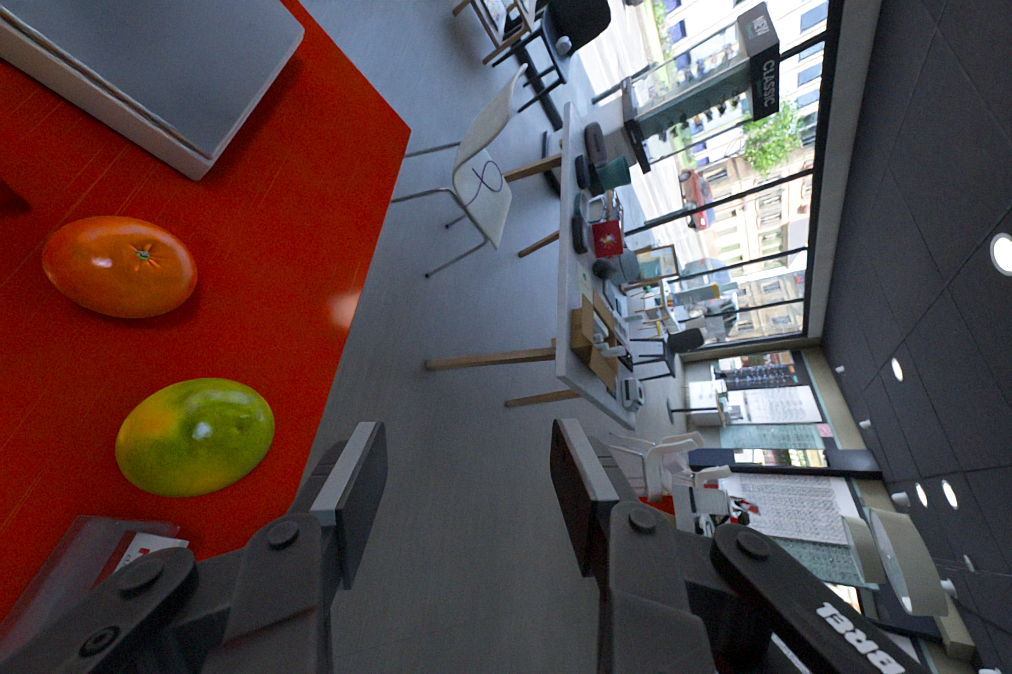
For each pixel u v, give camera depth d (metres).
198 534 0.263
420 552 1.492
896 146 3.033
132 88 0.246
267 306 0.327
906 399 3.951
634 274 1.821
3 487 0.205
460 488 1.748
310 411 0.341
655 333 6.605
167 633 0.058
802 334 7.302
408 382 1.600
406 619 1.388
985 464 2.859
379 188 0.465
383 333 1.537
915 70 2.616
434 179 2.026
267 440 0.241
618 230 1.729
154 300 0.233
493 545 1.871
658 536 0.070
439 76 2.259
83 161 0.252
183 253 0.248
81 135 0.254
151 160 0.281
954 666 4.258
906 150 2.905
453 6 2.567
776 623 0.058
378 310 1.537
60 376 0.226
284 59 0.343
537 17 2.885
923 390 3.521
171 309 0.250
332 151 0.416
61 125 0.248
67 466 0.223
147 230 0.234
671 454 3.326
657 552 0.066
